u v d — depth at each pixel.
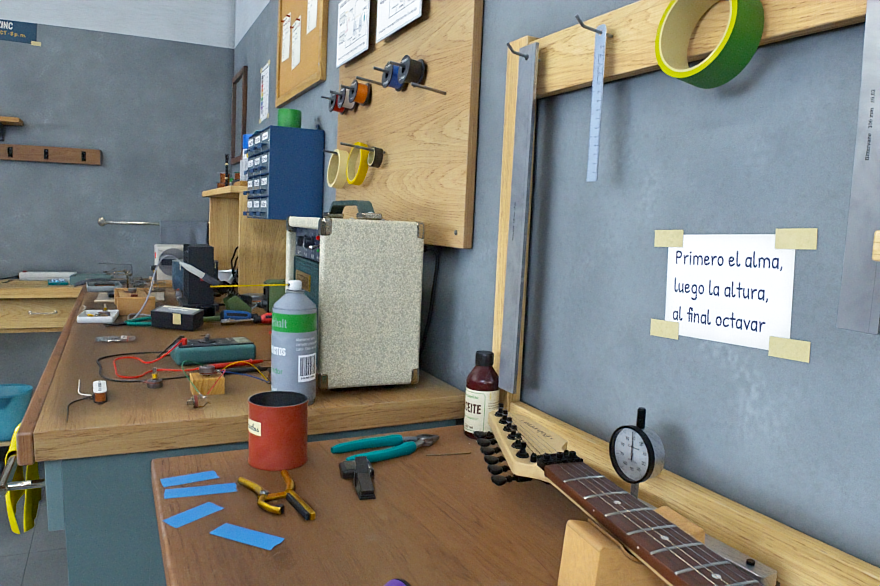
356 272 1.007
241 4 2.976
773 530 0.547
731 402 0.613
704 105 0.636
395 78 1.216
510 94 0.904
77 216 2.929
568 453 0.644
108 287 2.160
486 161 1.015
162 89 3.028
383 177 1.347
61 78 2.828
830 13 0.492
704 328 0.640
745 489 0.598
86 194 2.935
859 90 0.497
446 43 1.088
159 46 2.998
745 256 0.596
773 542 0.547
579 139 0.811
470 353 1.068
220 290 1.688
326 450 0.835
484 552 0.590
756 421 0.588
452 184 1.075
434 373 1.189
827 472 0.525
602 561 0.469
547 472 0.598
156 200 3.077
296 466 0.770
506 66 0.959
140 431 0.841
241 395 0.998
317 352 1.077
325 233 0.979
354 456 0.787
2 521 2.321
